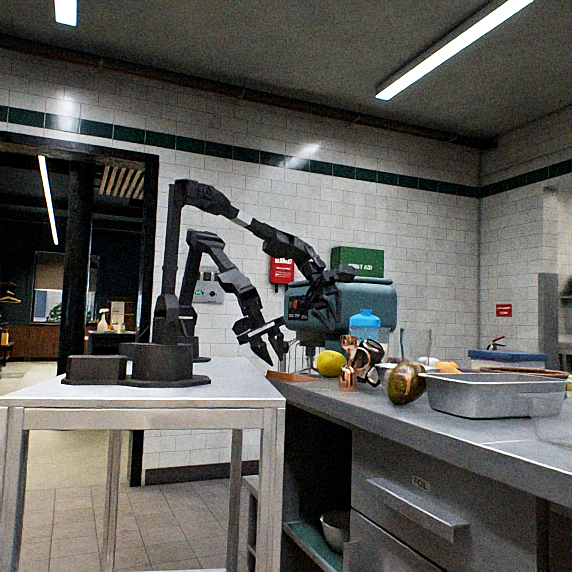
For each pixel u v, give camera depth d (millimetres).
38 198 9067
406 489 886
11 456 853
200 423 906
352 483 1049
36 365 10982
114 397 891
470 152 4524
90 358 1056
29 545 2386
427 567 824
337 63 3266
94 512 2812
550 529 650
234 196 3642
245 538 2540
